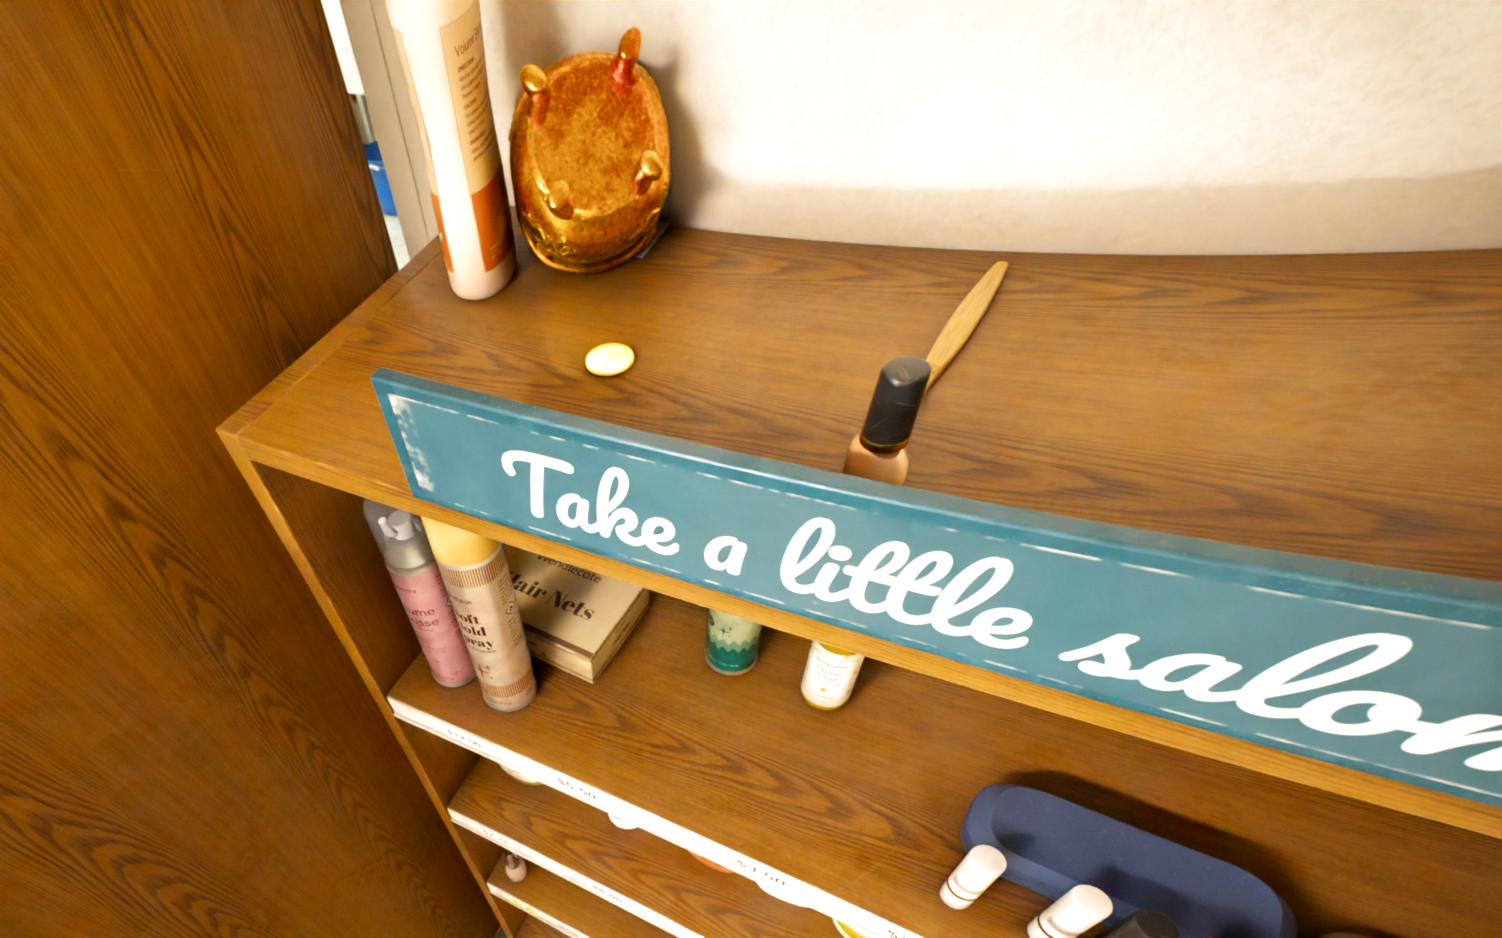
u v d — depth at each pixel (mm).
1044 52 424
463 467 377
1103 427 384
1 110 423
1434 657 236
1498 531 323
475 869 1085
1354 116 402
